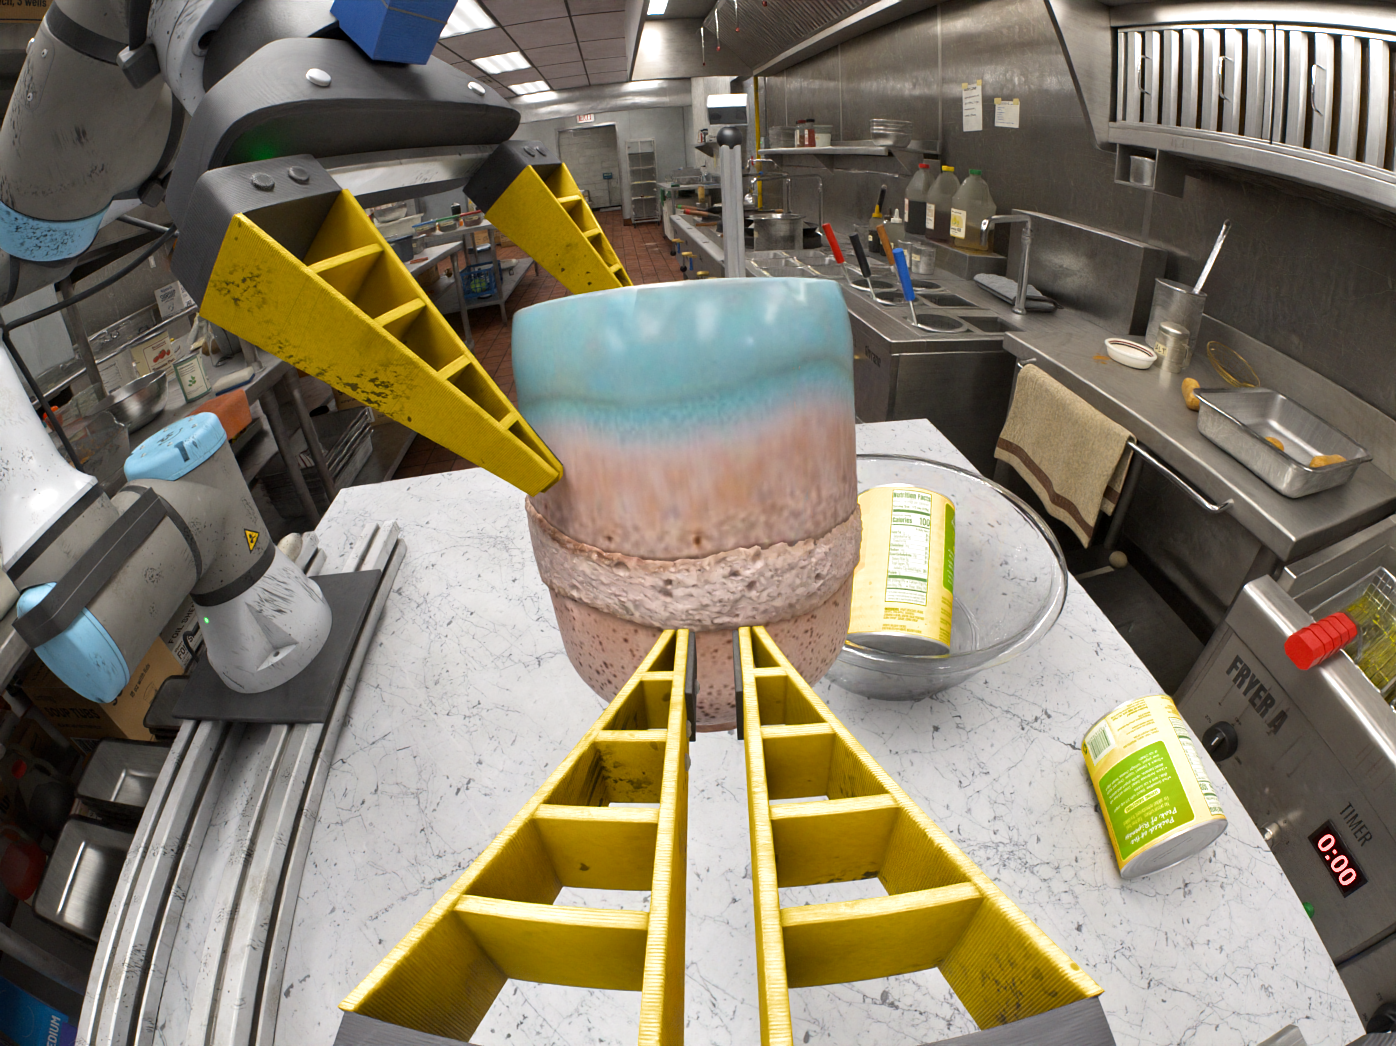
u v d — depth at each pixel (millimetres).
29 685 709
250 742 372
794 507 111
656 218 10342
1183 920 224
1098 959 223
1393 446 563
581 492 110
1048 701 392
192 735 330
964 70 1718
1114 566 1404
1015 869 287
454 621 503
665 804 58
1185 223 1023
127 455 831
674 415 100
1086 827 299
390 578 544
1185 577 1240
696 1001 242
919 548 353
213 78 80
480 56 4554
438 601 526
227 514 327
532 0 3130
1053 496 927
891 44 2159
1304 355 776
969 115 1795
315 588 440
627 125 9311
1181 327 895
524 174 148
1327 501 536
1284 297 794
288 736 346
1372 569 515
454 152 130
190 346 1913
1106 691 390
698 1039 223
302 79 72
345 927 259
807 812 56
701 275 2733
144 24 61
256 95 62
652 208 10325
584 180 14037
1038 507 1482
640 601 111
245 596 348
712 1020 232
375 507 676
